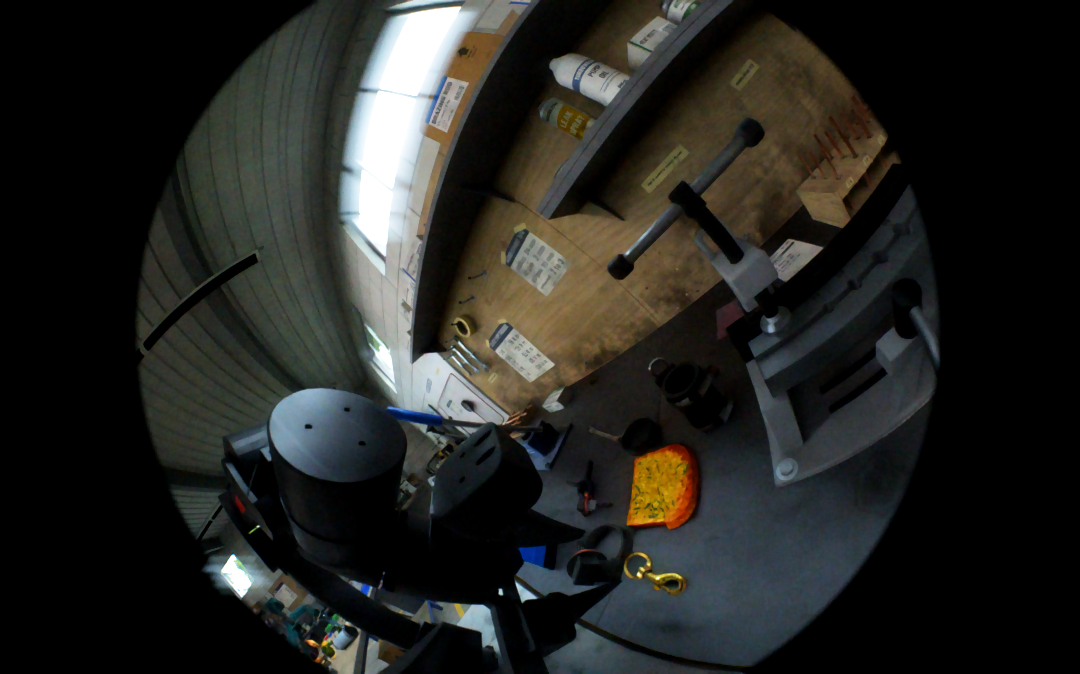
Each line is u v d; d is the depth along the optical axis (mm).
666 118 287
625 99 208
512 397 1180
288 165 638
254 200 542
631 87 189
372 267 1229
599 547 209
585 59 202
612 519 241
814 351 72
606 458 375
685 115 262
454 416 1902
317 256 1495
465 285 862
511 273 728
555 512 347
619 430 414
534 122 413
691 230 412
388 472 57
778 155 194
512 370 1034
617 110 225
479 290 841
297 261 1288
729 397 234
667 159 346
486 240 696
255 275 874
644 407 402
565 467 461
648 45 133
